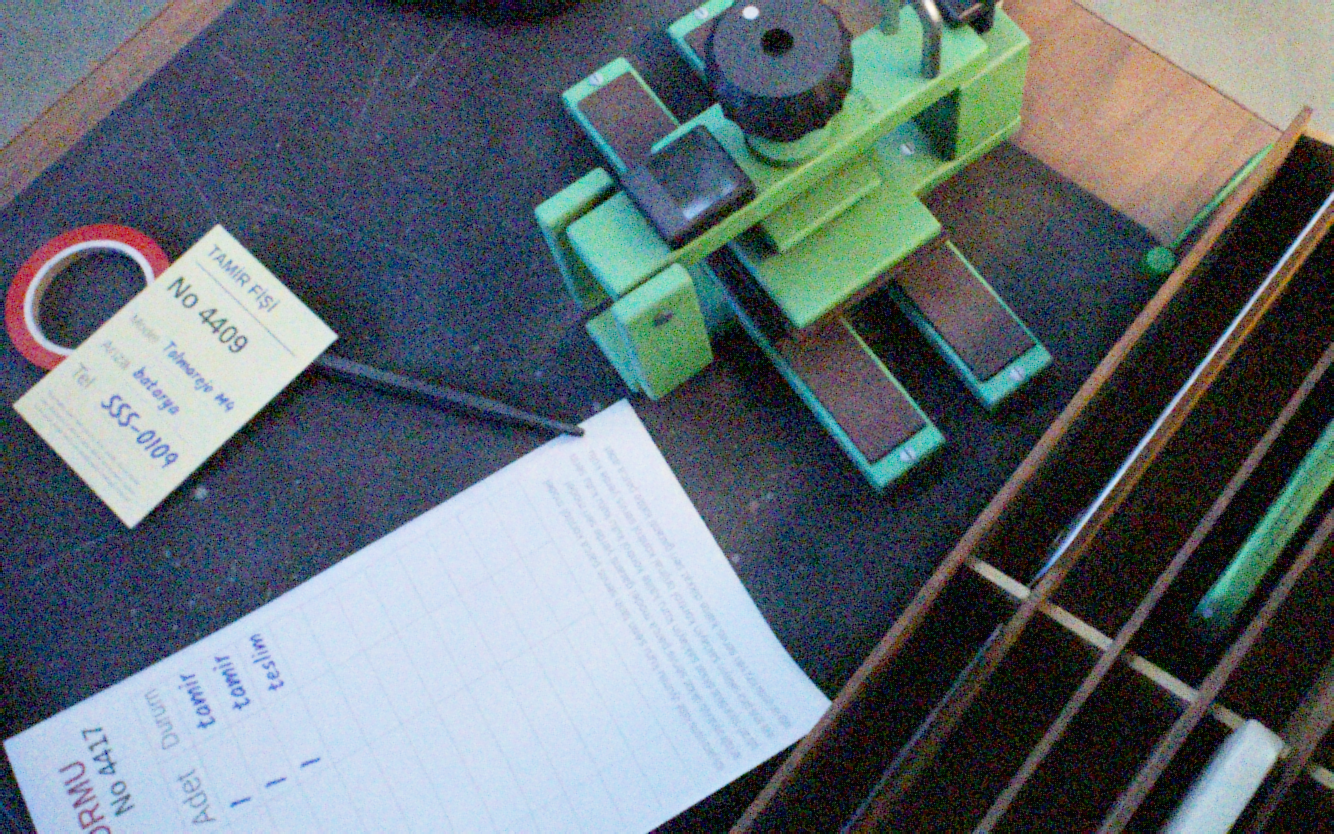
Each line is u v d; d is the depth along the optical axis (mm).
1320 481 371
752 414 483
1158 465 451
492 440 480
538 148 521
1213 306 485
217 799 432
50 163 522
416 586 461
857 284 459
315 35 539
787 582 462
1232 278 489
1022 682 431
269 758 439
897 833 415
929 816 417
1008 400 475
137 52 540
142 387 481
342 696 447
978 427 481
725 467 476
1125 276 502
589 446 479
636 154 501
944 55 452
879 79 449
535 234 508
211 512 471
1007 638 379
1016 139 525
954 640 444
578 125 524
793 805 417
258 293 491
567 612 458
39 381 488
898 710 437
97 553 466
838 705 382
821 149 437
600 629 456
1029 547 455
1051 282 501
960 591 432
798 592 461
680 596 460
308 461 478
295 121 525
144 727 441
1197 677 422
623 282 423
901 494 473
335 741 441
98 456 473
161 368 483
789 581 462
